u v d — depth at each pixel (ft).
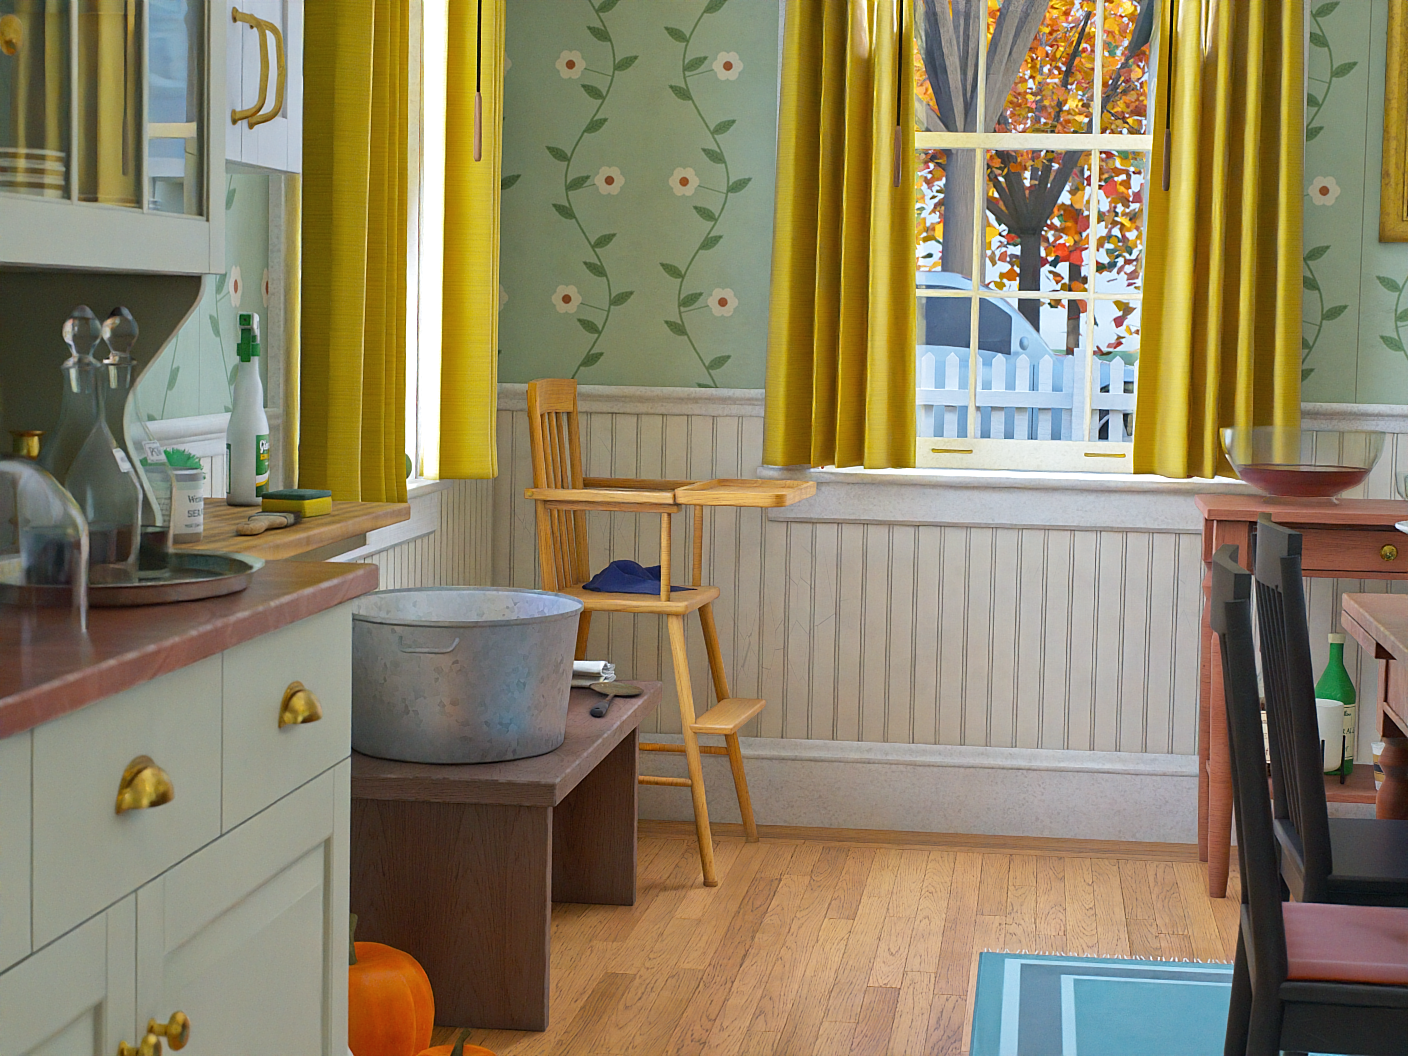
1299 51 18.412
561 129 19.502
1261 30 18.364
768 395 19.089
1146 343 18.839
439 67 16.523
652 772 19.721
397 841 13.885
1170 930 16.493
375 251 14.183
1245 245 18.472
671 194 19.437
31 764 6.541
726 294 19.441
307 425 14.195
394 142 14.318
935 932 16.309
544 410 18.167
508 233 19.610
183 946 7.836
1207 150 18.662
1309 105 18.819
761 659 19.601
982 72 19.643
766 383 19.108
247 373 12.240
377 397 14.240
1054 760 19.355
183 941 7.769
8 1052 6.440
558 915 16.558
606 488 19.649
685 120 19.383
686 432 19.541
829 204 18.992
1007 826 19.419
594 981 14.940
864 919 16.619
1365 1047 9.072
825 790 19.568
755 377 19.461
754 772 19.625
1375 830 11.858
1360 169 18.808
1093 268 19.513
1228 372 18.790
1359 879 10.859
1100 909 17.042
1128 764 19.287
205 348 12.899
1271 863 9.065
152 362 9.543
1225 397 18.849
